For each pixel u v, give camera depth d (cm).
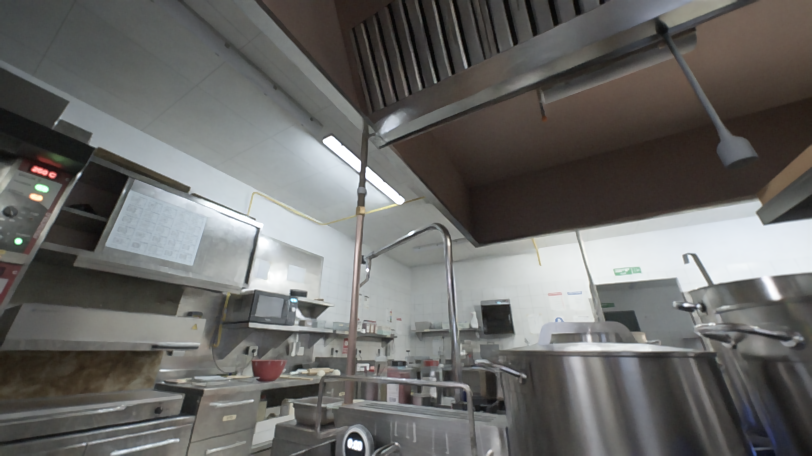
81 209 178.4
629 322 697.9
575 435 35.5
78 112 205.9
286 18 89.3
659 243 414.9
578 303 439.3
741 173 174.0
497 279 514.2
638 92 168.0
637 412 33.3
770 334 33.5
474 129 197.0
